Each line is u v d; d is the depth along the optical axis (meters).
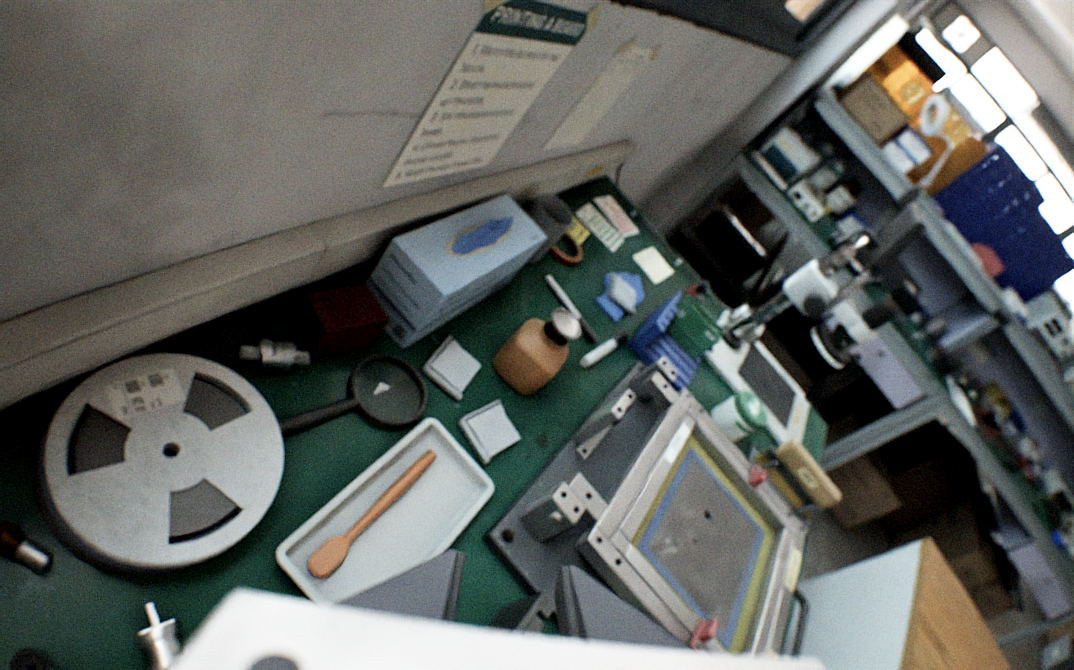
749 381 1.087
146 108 0.297
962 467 2.480
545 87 0.682
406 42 0.423
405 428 0.594
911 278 2.313
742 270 3.092
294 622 0.062
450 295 0.598
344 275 0.664
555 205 0.892
